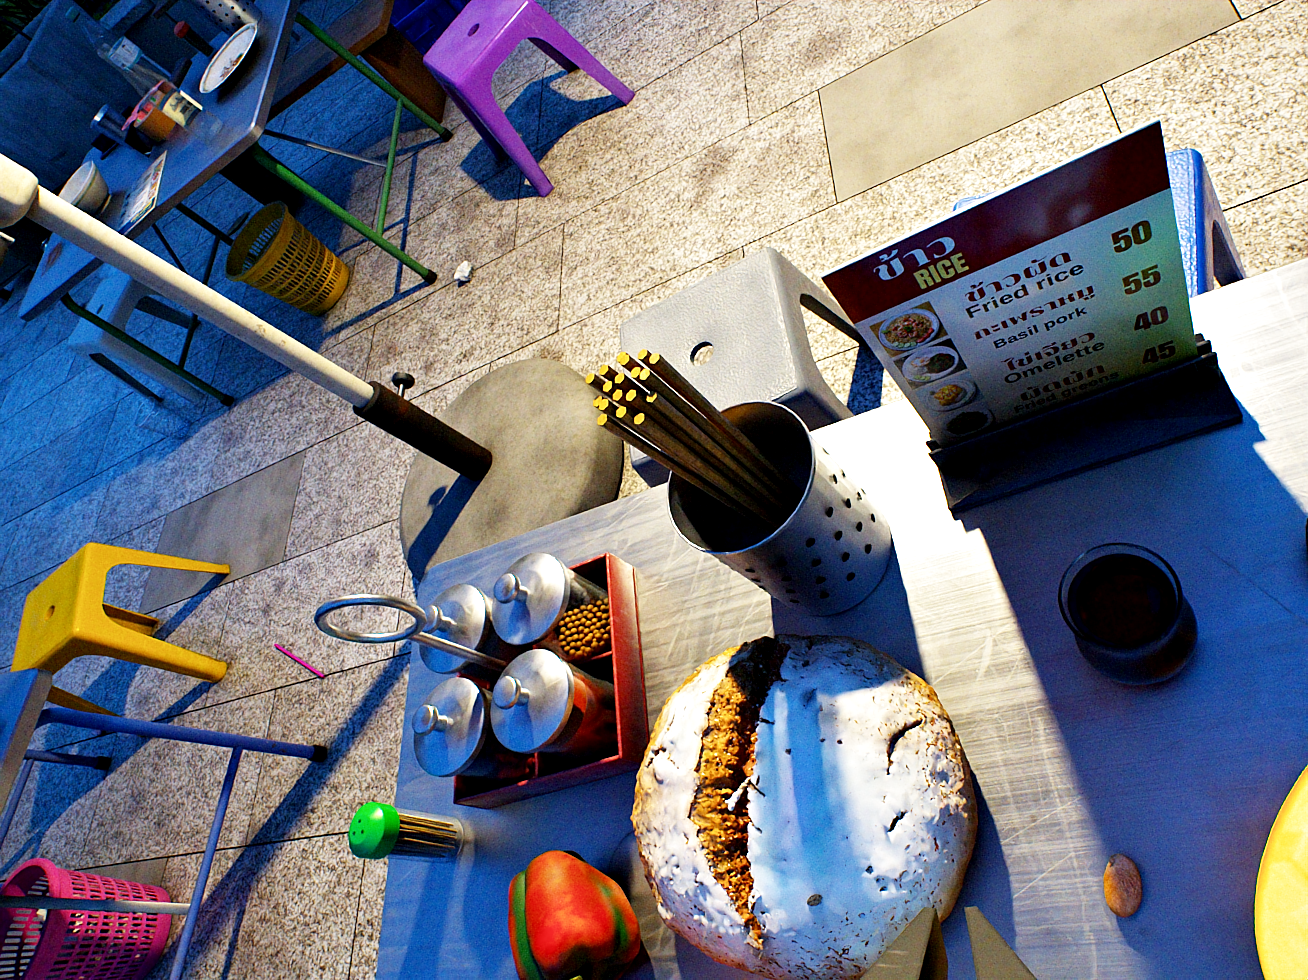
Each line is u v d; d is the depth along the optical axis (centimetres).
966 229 38.1
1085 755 45.6
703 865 46.3
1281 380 47.7
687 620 63.0
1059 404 50.5
